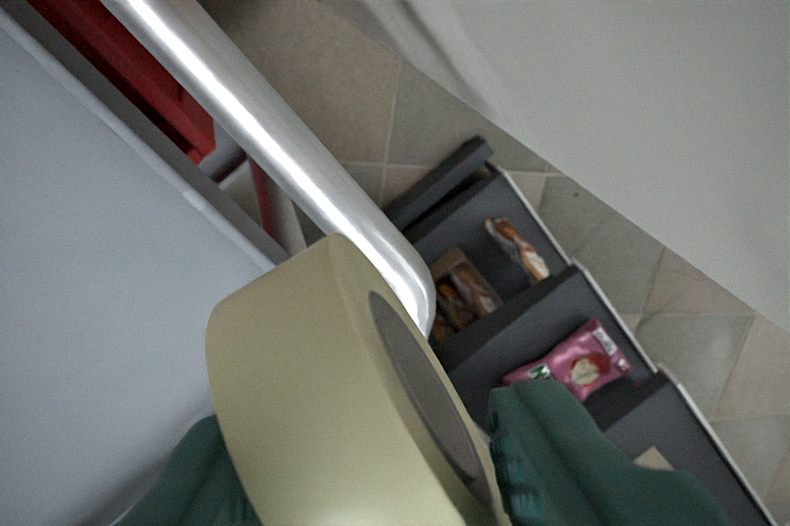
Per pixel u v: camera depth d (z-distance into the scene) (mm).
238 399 78
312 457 74
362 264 106
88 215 309
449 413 111
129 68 455
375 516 73
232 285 343
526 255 1115
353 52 1156
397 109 1221
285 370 77
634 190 244
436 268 1215
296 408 75
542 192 1382
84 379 345
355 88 1184
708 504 59
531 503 71
